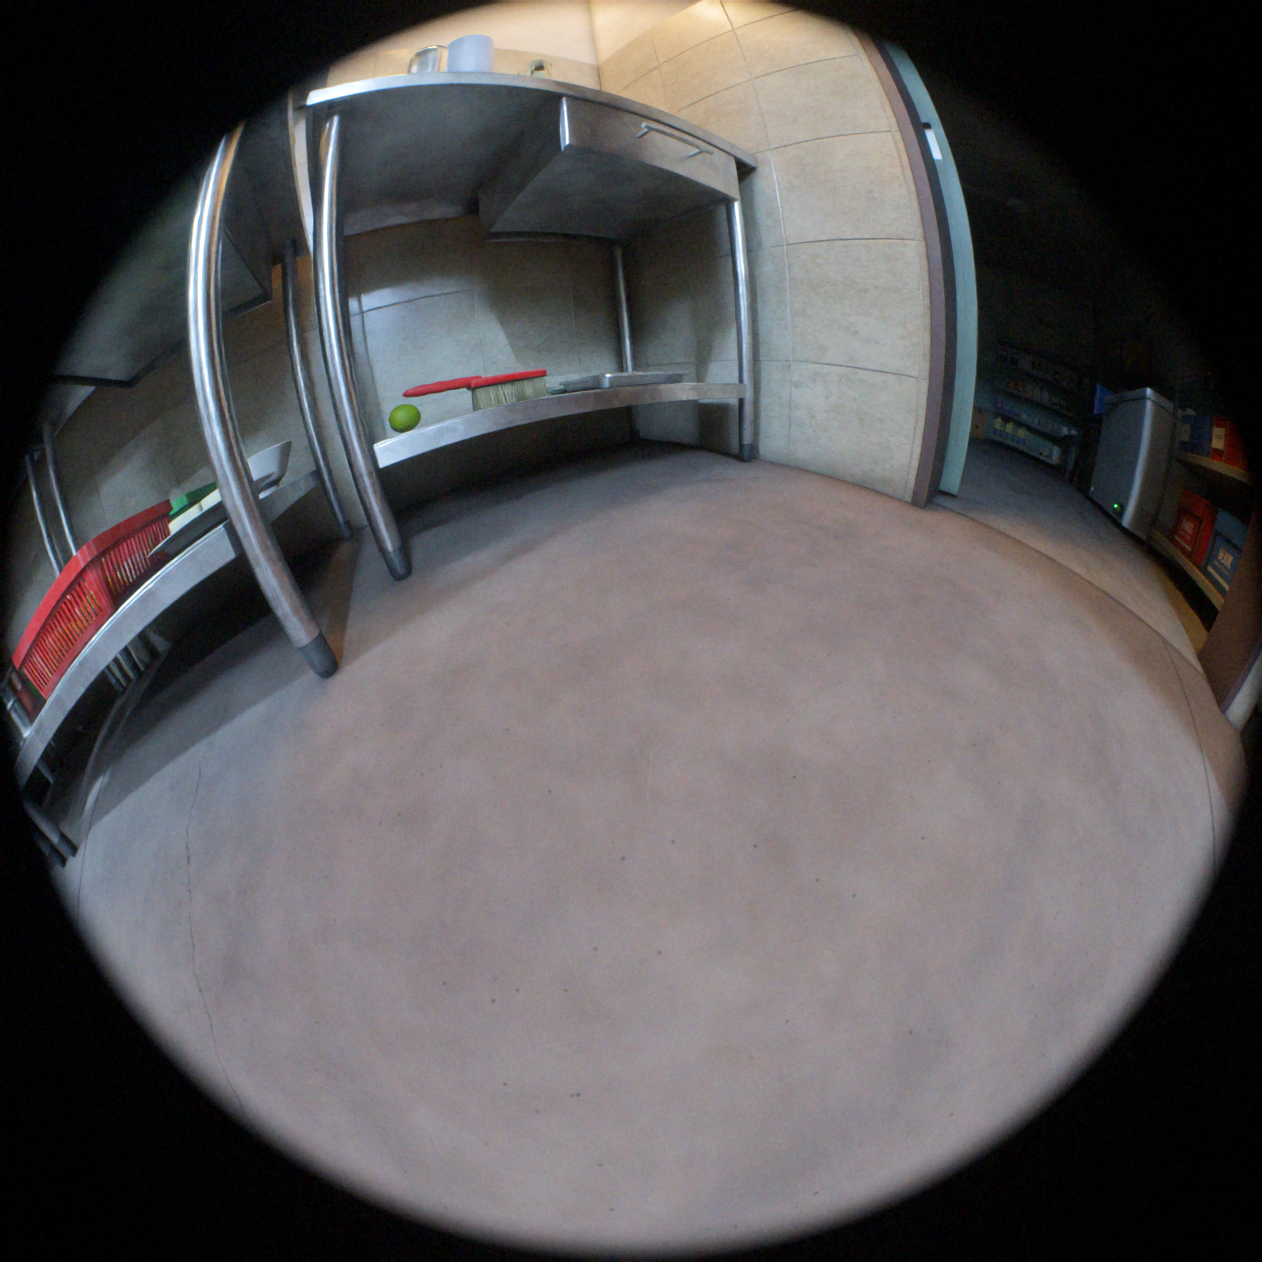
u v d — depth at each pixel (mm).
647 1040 89
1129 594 268
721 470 762
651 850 173
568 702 265
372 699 276
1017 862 104
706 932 133
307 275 329
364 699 277
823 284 460
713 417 892
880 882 133
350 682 296
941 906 109
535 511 627
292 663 329
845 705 235
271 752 220
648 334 894
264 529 208
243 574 572
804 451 733
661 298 779
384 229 373
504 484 841
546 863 169
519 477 882
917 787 172
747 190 394
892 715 220
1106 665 182
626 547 466
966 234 212
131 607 105
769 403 738
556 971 120
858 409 576
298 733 241
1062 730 157
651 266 727
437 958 118
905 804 166
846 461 660
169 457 291
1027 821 121
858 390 552
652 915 143
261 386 414
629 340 900
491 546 518
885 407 526
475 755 230
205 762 193
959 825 142
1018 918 77
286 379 454
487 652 319
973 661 244
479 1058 74
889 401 512
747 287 549
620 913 145
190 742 210
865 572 378
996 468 1162
